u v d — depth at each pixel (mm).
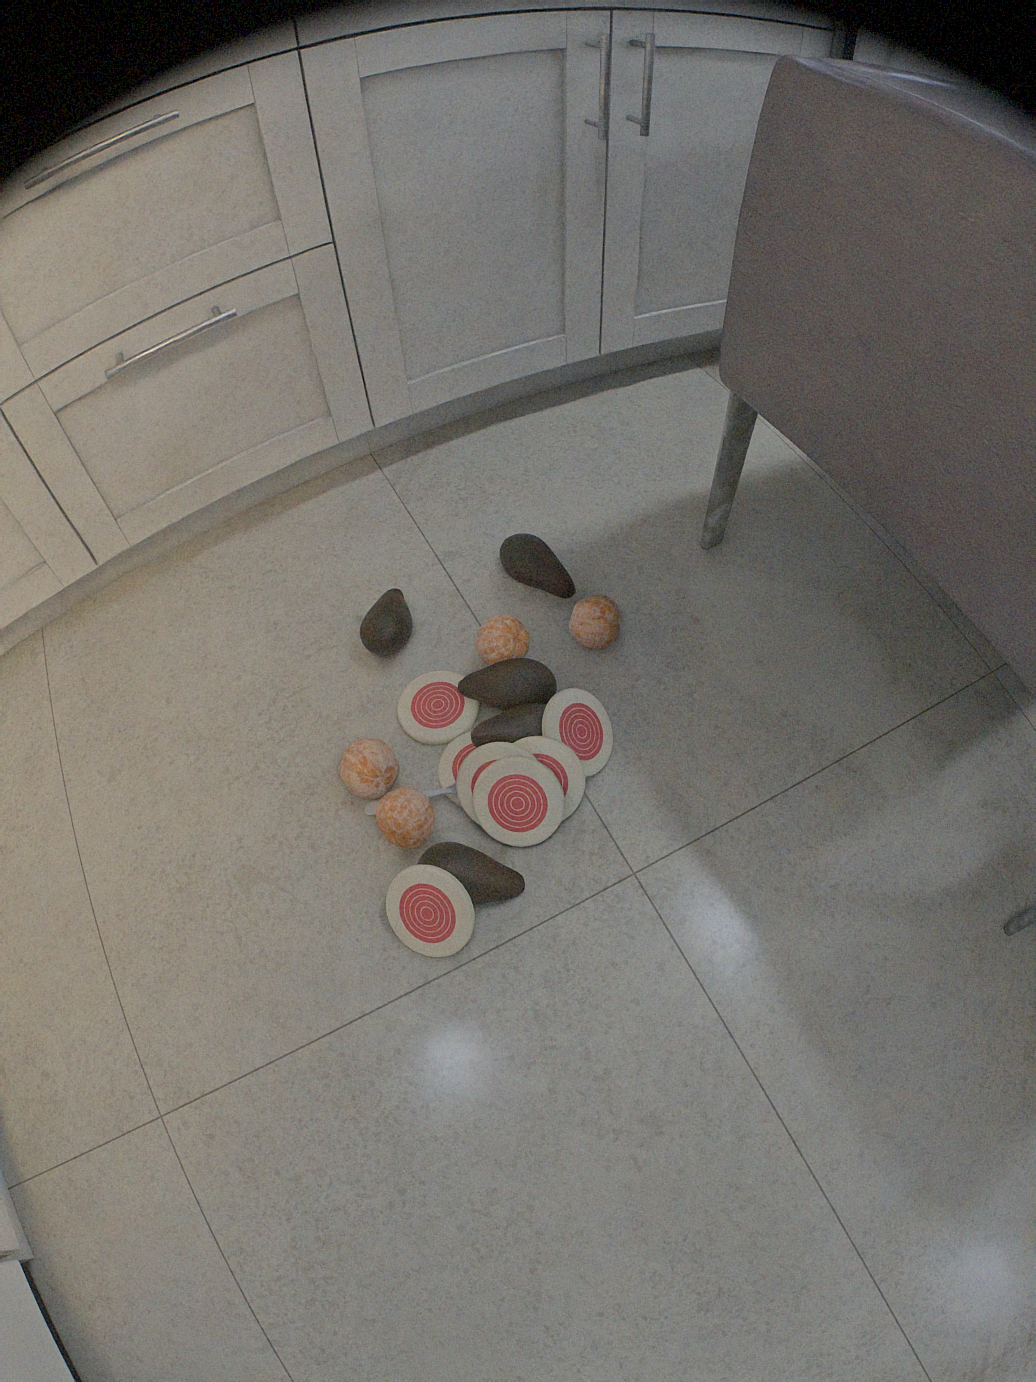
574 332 993
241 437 887
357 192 632
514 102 593
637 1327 681
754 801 889
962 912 839
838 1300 683
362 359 870
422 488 1075
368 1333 674
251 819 882
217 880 854
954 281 408
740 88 645
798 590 1004
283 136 515
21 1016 786
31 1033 779
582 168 718
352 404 931
